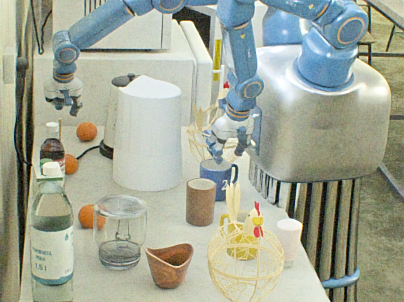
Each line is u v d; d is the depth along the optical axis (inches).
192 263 86.03
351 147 95.14
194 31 135.75
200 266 85.57
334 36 87.82
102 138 114.57
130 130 98.81
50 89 101.82
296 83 91.90
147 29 121.78
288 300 80.58
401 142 208.11
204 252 88.17
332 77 90.97
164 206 97.25
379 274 150.36
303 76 92.26
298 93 91.78
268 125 93.98
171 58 121.38
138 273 83.77
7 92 106.12
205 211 92.53
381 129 95.83
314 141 93.64
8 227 107.78
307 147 93.70
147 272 84.02
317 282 83.77
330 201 98.85
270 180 98.56
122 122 99.35
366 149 95.82
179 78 122.29
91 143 112.83
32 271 75.66
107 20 96.97
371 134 95.38
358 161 96.10
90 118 122.79
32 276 75.90
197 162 108.88
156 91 99.74
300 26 99.70
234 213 82.89
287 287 82.69
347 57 90.01
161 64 121.29
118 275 83.23
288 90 92.08
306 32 92.16
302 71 92.16
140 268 84.65
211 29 171.48
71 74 100.90
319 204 98.58
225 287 81.92
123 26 121.24
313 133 93.28
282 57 97.98
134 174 99.99
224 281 83.19
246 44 84.66
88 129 112.52
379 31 304.74
